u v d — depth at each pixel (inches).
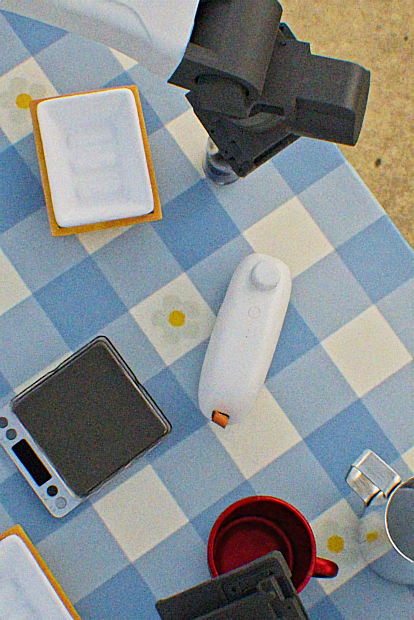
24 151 60.51
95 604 57.43
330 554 58.52
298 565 57.30
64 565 57.60
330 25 94.29
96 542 57.87
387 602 58.35
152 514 58.24
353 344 60.15
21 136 60.62
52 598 55.43
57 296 59.52
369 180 92.61
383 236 61.09
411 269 60.92
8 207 60.03
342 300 60.45
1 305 59.27
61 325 59.32
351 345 60.13
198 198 60.74
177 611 48.04
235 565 57.98
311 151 61.51
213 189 60.87
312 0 94.50
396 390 59.94
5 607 56.27
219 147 54.65
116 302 59.67
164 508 58.32
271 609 46.50
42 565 56.13
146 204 58.58
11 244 59.76
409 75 94.10
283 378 59.66
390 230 61.16
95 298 59.63
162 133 61.13
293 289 60.37
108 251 60.03
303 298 60.33
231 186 60.95
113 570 57.72
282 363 59.77
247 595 47.27
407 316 60.54
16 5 47.17
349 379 59.87
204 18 47.59
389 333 60.35
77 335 59.30
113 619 57.38
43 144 58.62
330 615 58.08
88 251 59.97
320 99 48.94
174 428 58.93
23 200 60.13
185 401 59.16
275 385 59.58
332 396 59.68
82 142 59.74
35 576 55.61
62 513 57.64
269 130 54.00
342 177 61.41
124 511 58.17
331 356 59.98
